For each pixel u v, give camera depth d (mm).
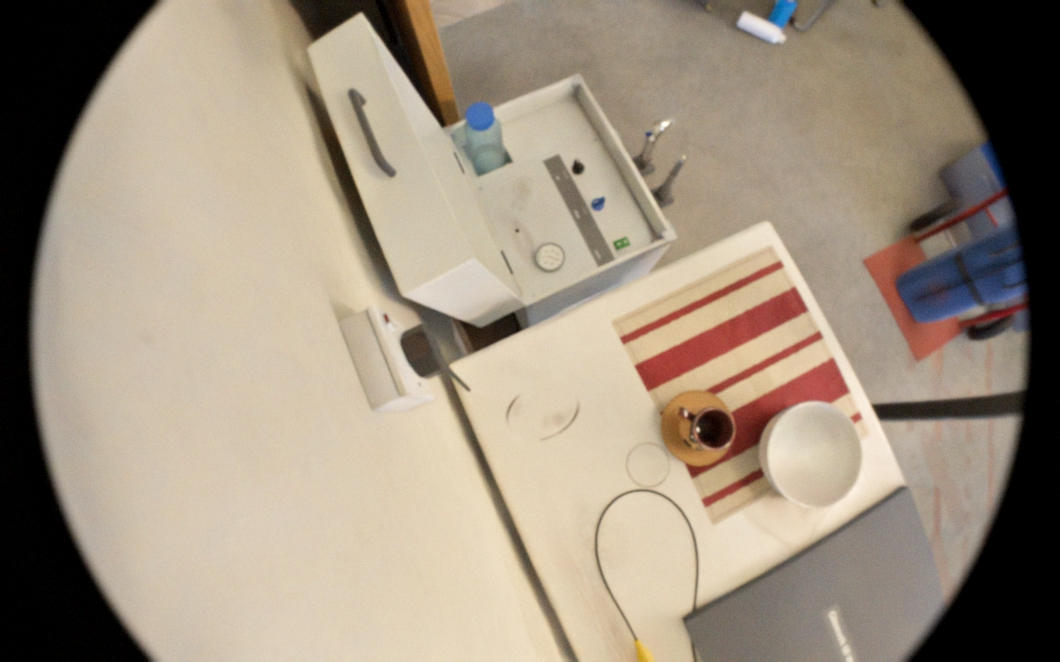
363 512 259
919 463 1305
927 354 1364
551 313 977
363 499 267
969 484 1282
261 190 318
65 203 124
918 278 1286
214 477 154
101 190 147
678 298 689
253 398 203
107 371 124
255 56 435
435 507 395
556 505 638
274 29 581
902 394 1349
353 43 560
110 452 113
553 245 867
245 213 276
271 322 253
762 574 605
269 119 404
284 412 225
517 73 1599
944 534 1256
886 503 607
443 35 1644
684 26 1628
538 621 576
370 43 555
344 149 543
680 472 642
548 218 891
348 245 510
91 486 101
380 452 329
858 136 1526
